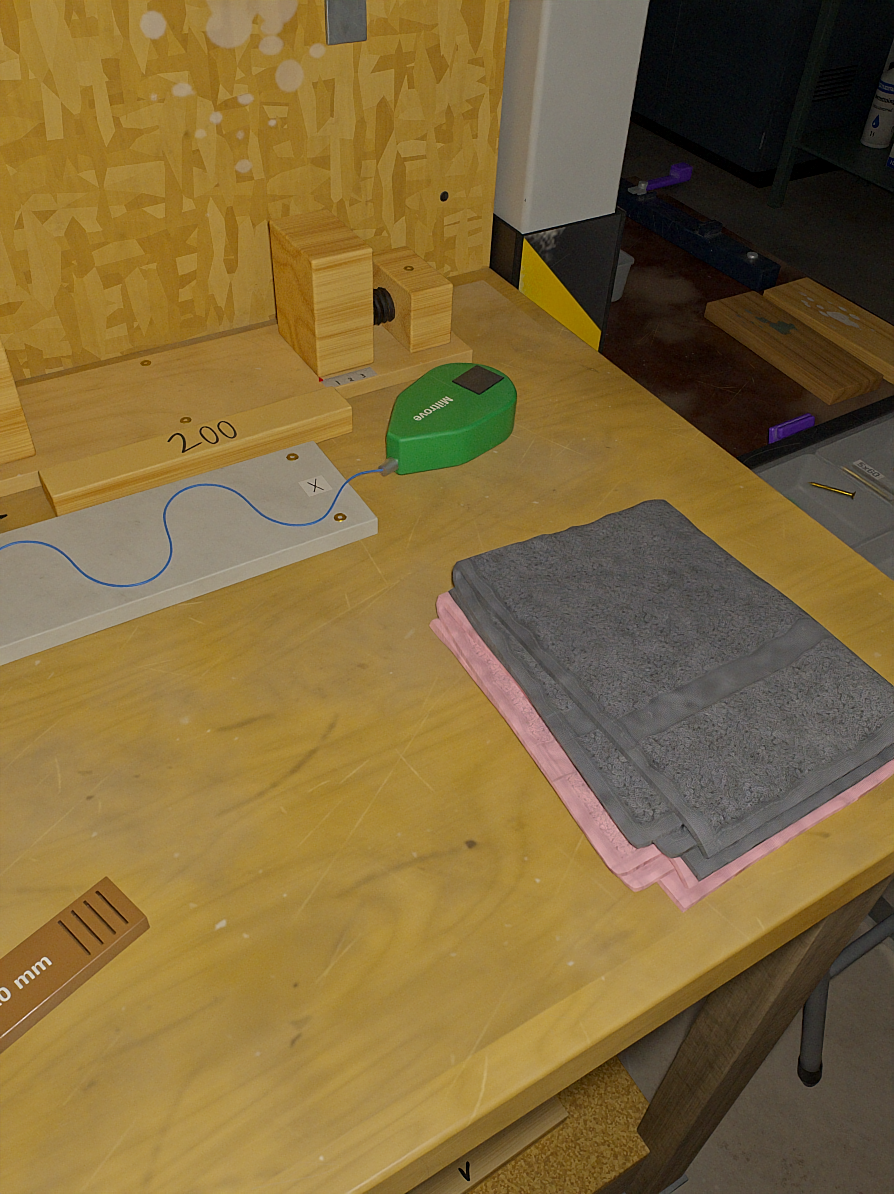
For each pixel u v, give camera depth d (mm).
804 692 479
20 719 487
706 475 655
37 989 382
